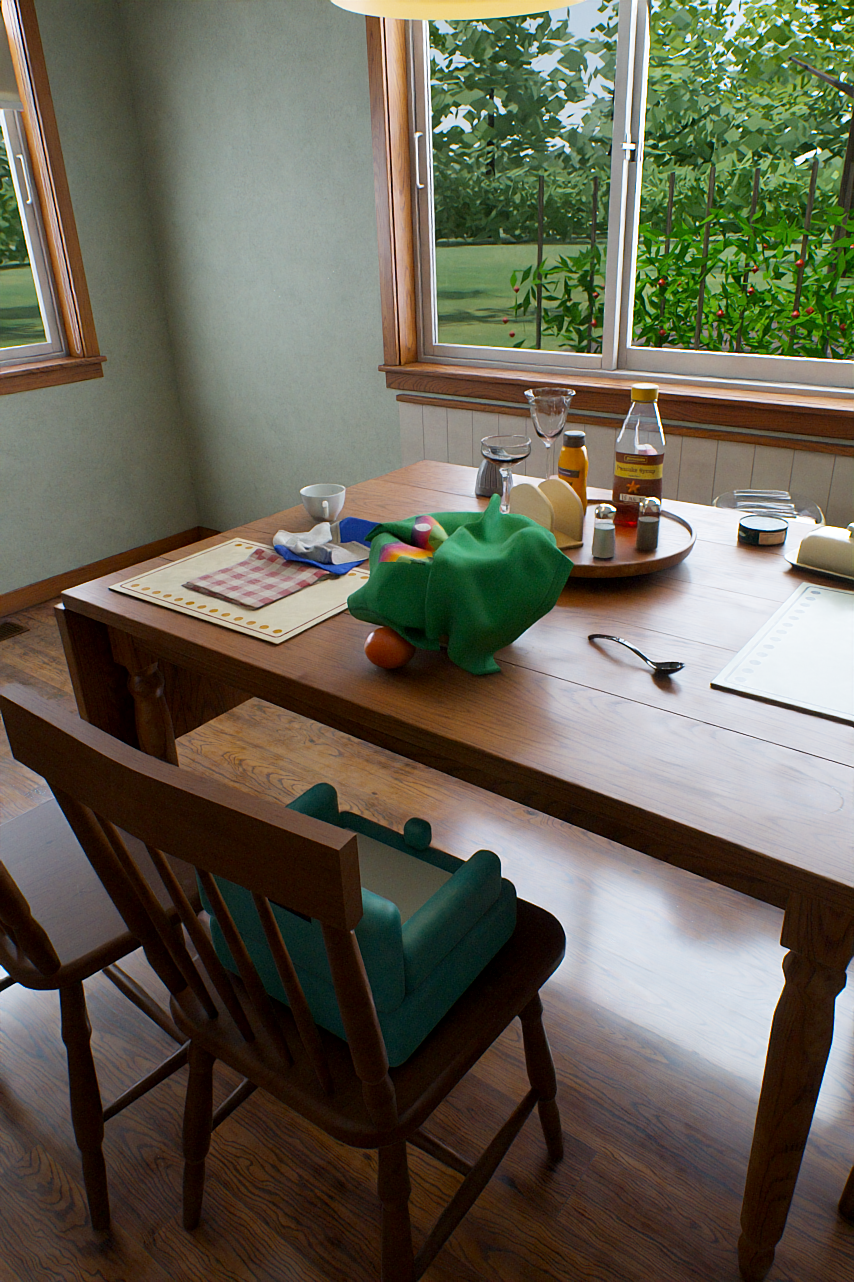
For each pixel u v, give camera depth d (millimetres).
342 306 3025
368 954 917
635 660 1218
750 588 1427
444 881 1137
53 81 3021
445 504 1876
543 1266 1242
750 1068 1513
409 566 1163
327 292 3041
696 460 2448
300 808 1177
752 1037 1569
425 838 1185
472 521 1328
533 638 1289
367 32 2580
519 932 1189
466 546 1217
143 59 3157
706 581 1459
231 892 1032
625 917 1840
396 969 927
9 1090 1520
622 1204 1316
